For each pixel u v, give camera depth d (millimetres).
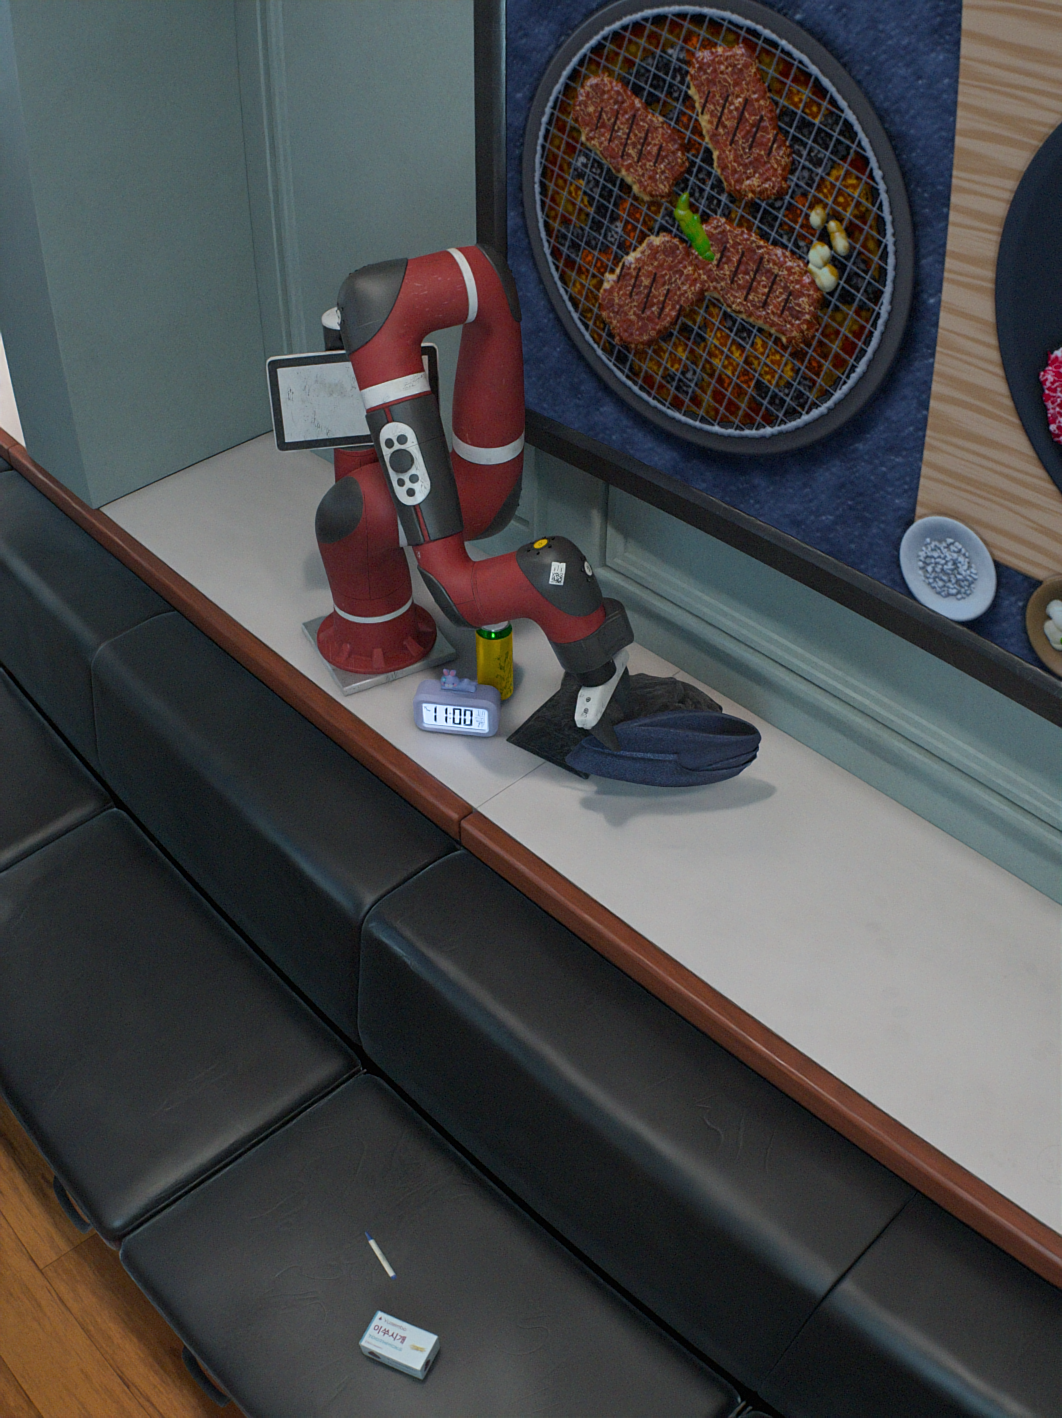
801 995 1538
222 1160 1783
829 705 1789
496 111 1606
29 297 2204
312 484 2516
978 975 1554
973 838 1726
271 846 1845
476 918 1697
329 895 1762
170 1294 1577
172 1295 1576
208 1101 1844
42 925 2106
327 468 2568
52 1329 1913
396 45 1793
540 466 2044
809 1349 1303
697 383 1618
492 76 1569
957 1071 1437
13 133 1924
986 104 1099
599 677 1586
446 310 1470
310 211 2198
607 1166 1475
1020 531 1346
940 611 1496
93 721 2258
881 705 1737
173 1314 1557
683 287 1549
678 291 1559
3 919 2113
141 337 2323
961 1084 1422
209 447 2600
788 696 1888
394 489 1501
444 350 2108
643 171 1493
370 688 2007
